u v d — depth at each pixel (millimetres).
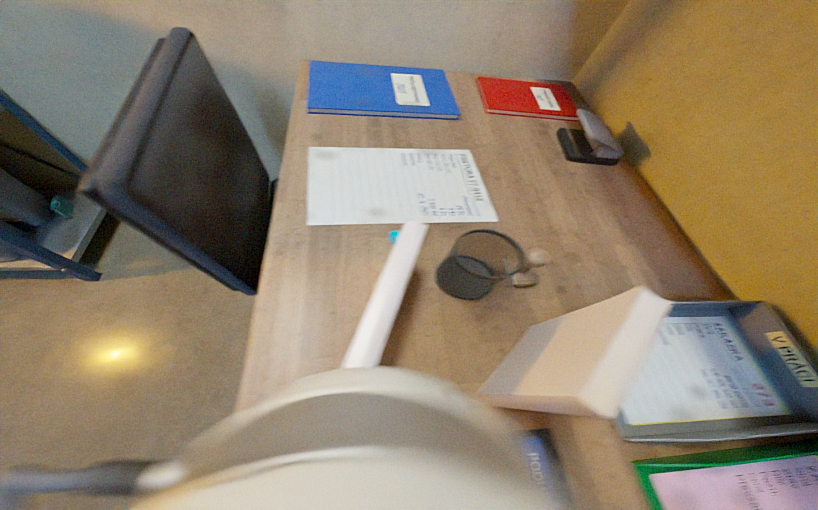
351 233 479
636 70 673
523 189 580
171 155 393
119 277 1125
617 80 720
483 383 377
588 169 637
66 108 864
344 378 94
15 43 703
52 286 1080
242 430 51
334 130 614
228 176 570
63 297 1064
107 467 75
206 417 919
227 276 549
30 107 855
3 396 891
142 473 74
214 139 527
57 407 891
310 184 525
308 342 380
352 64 734
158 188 362
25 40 698
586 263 499
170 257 1192
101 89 817
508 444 52
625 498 328
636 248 530
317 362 368
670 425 372
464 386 372
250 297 1139
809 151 419
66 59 741
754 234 475
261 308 397
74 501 788
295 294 413
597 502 323
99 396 918
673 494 330
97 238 1201
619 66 715
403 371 106
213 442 52
